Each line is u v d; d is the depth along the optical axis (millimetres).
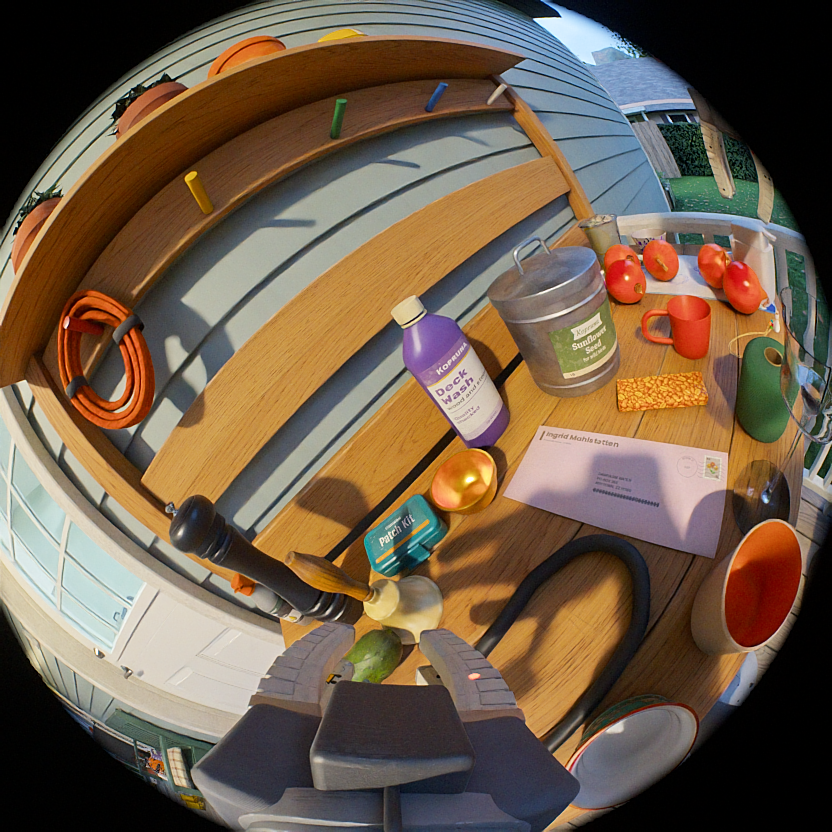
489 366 436
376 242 308
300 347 308
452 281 413
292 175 267
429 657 122
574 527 212
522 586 193
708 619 51
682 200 1677
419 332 275
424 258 341
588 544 181
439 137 321
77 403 144
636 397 233
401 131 297
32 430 137
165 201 171
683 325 187
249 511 364
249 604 396
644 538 156
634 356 280
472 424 329
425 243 335
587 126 456
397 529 313
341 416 391
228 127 155
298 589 243
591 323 242
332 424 389
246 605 394
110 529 241
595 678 103
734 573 67
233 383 283
